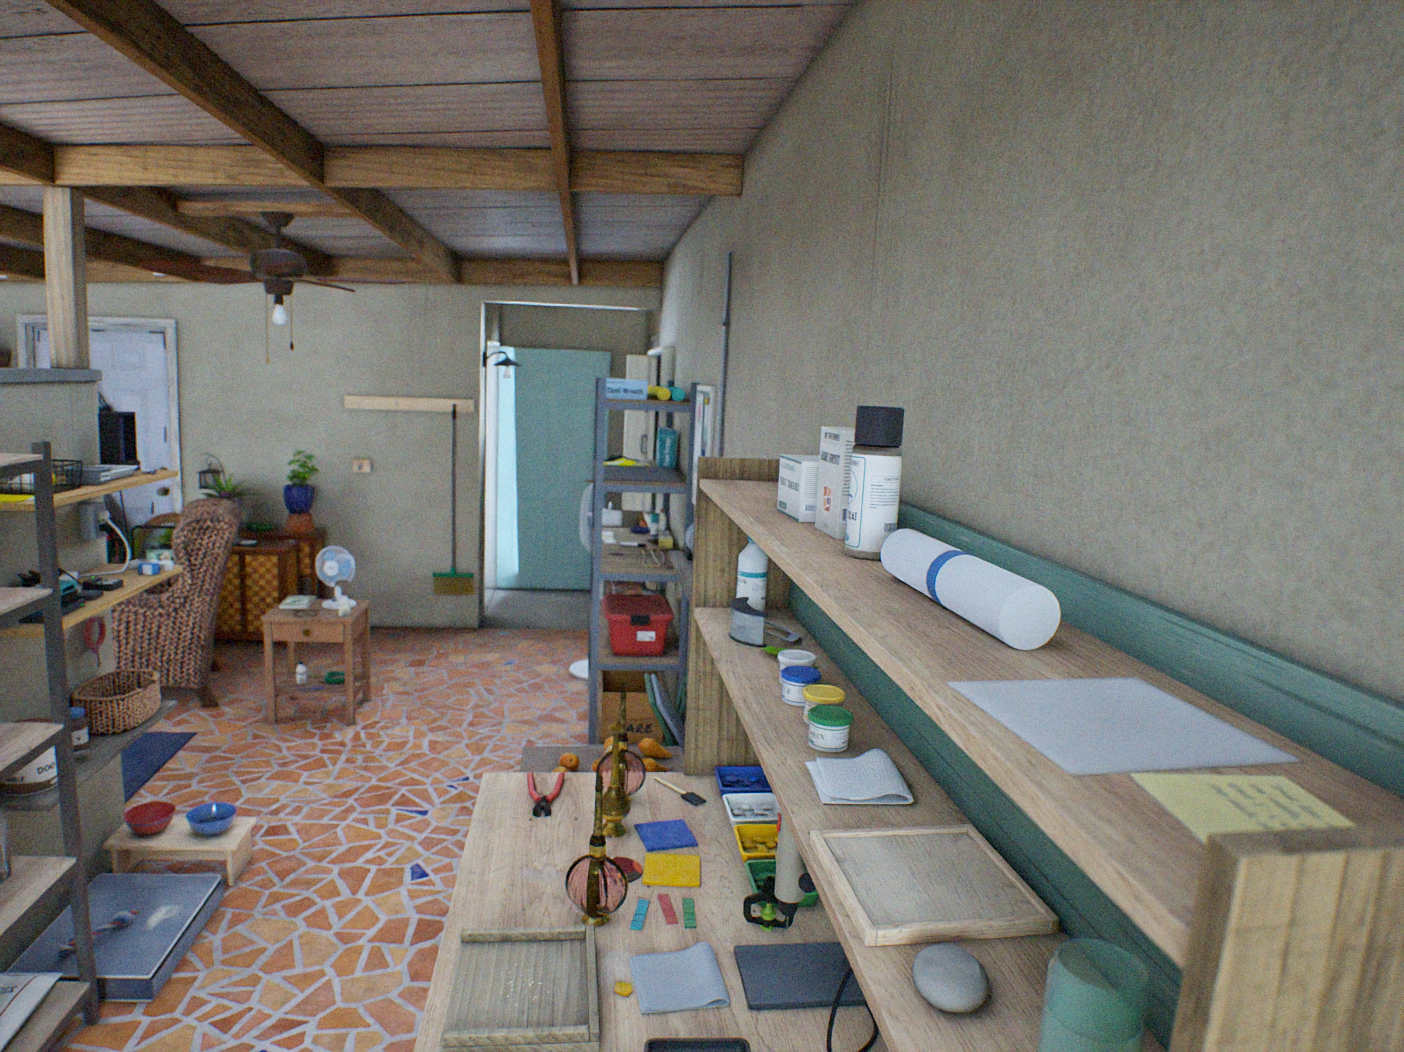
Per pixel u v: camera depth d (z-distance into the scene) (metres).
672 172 3.047
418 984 2.729
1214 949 0.358
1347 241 0.593
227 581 5.822
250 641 6.027
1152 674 0.748
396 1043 2.473
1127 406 0.848
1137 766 0.557
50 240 2.900
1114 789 0.523
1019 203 1.073
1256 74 0.678
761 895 1.584
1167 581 0.782
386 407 6.272
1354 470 0.586
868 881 0.952
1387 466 0.560
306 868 3.333
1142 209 0.828
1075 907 0.877
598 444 4.097
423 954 2.873
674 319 5.391
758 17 1.855
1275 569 0.655
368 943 2.913
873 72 1.649
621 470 4.605
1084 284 0.927
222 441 6.204
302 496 6.112
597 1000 1.329
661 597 4.661
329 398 6.238
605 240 5.266
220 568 4.755
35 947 2.631
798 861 1.397
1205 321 0.739
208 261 5.966
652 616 4.294
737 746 2.206
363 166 2.935
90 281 5.897
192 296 6.027
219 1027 2.482
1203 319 0.741
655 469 4.732
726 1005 1.381
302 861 3.377
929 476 1.343
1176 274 0.777
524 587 7.836
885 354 1.555
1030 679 0.723
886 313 1.554
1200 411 0.744
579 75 2.228
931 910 0.902
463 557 6.523
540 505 7.732
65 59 2.031
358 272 6.087
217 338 6.090
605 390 4.061
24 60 2.023
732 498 1.764
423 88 2.314
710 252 3.855
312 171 2.812
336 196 3.123
